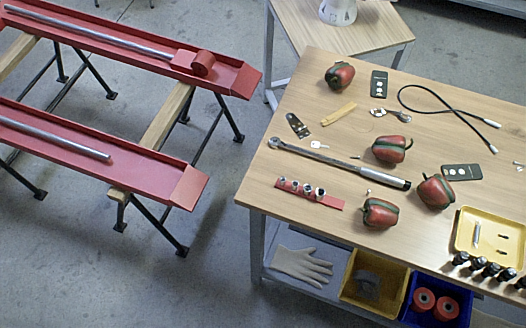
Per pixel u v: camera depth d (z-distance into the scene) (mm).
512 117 1313
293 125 1297
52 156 1600
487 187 1196
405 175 1215
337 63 1420
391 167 1227
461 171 1212
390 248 1110
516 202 1174
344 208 1165
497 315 1701
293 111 1324
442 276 1085
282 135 1281
